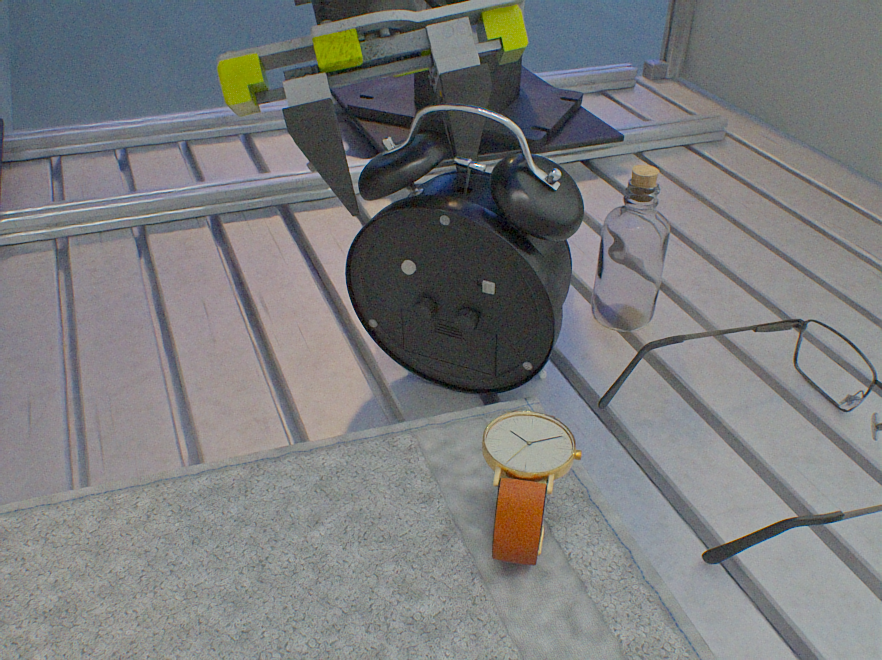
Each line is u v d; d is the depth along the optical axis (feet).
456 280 1.428
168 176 2.325
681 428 1.517
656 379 1.633
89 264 1.935
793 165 2.481
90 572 1.213
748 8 2.733
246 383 1.594
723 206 2.250
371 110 2.456
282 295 1.846
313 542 1.267
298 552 1.251
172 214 2.099
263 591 1.193
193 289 1.858
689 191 2.358
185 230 2.076
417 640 1.134
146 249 2.075
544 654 1.121
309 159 1.467
